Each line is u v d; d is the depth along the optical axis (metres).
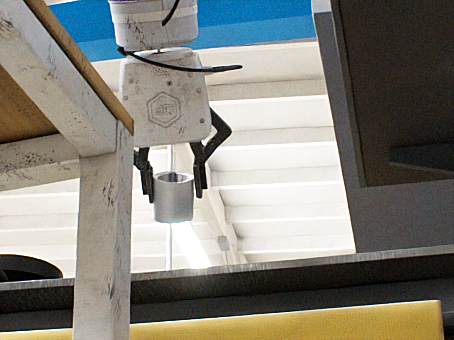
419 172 0.879
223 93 7.275
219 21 5.897
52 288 1.188
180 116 1.266
